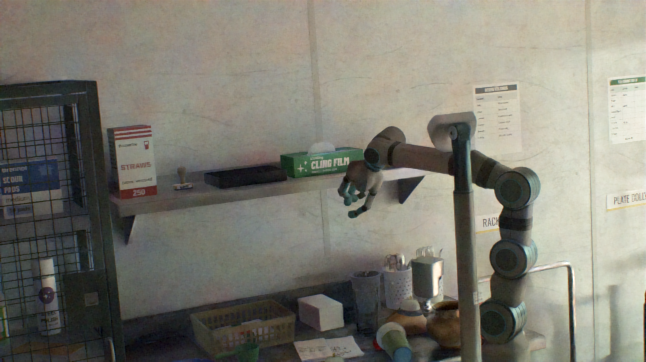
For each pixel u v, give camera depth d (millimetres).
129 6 2986
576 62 3748
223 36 3126
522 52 3634
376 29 3360
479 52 3552
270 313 3220
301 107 3270
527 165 3698
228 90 3152
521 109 3659
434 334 2833
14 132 2878
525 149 3686
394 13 3384
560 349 3864
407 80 3434
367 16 3340
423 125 3482
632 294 3998
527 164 3698
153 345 2988
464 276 2319
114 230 3039
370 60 3363
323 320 3123
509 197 2413
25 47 2866
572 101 3759
